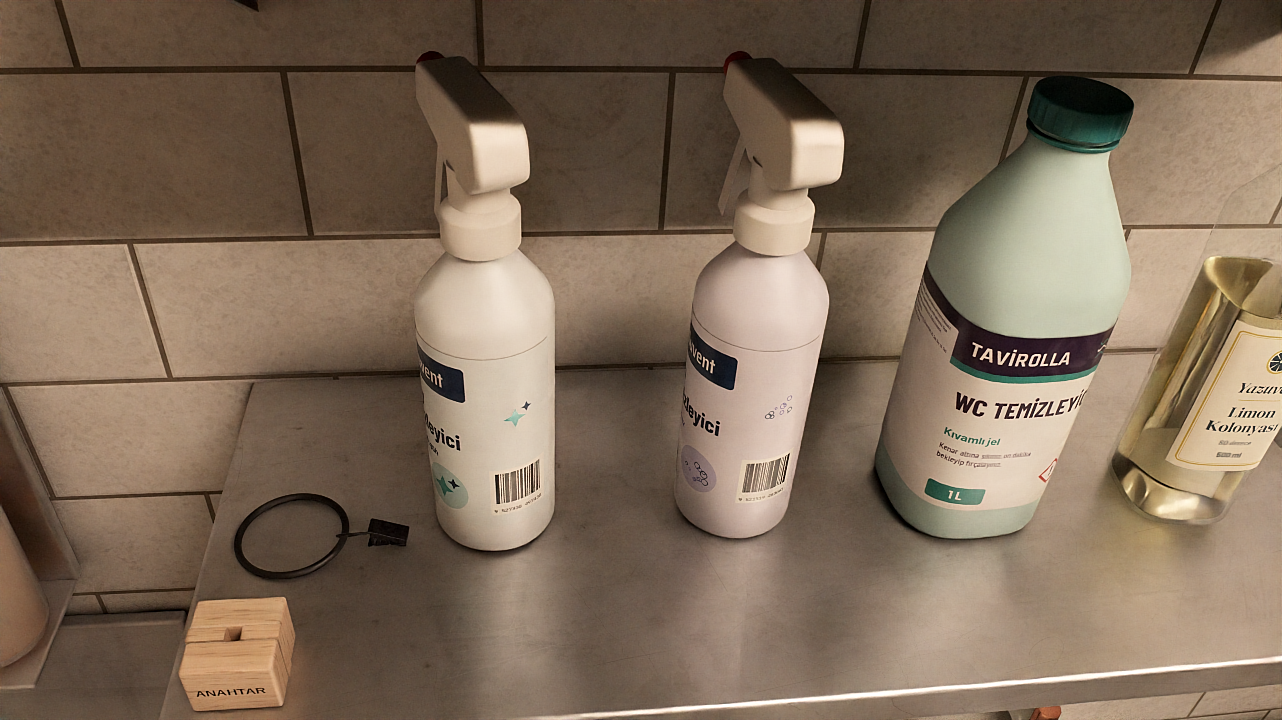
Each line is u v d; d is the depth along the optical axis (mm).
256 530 525
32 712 785
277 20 488
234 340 603
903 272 629
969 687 474
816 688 468
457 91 399
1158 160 599
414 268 586
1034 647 493
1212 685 500
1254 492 588
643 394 629
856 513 558
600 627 489
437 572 510
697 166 566
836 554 534
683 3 507
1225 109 581
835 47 531
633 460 582
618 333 633
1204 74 565
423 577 507
